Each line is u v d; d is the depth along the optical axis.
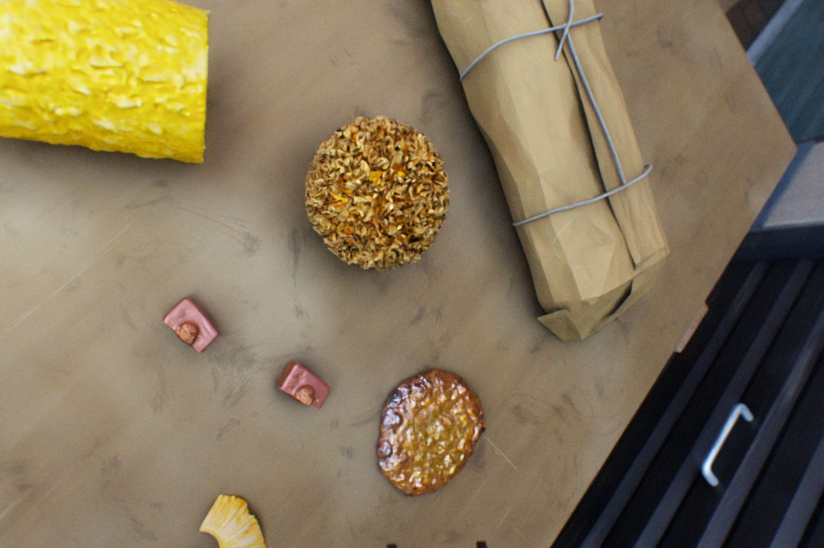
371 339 0.356
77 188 0.284
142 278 0.296
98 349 0.285
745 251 0.971
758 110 0.560
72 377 0.280
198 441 0.306
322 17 0.348
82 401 0.281
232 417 0.315
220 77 0.318
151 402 0.296
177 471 0.301
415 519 0.366
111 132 0.241
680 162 0.501
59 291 0.278
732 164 0.537
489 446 0.395
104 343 0.287
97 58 0.219
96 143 0.250
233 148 0.320
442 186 0.296
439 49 0.387
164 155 0.266
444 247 0.383
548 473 0.418
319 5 0.348
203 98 0.241
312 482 0.335
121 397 0.289
